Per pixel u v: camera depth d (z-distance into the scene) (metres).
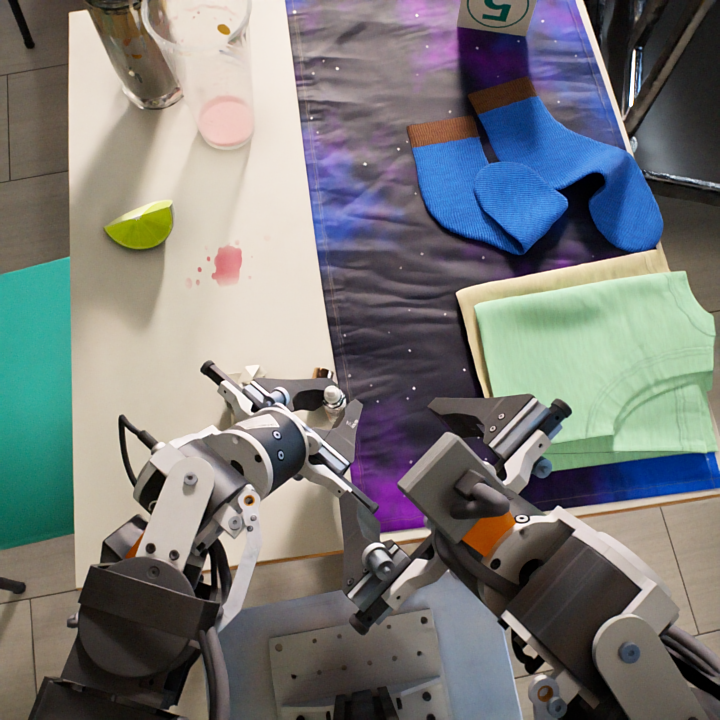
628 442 0.628
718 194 1.249
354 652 0.822
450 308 0.681
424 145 0.735
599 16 1.361
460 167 0.727
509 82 0.761
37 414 0.939
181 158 0.735
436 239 0.704
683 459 0.634
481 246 0.702
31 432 0.932
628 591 0.286
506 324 0.654
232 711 0.811
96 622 0.373
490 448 0.419
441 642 0.835
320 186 0.724
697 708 0.280
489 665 0.826
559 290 0.661
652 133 1.275
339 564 1.316
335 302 0.683
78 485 0.627
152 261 0.697
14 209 1.554
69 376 0.956
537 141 0.737
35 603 1.293
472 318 0.667
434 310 0.680
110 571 0.379
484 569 0.333
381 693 0.761
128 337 0.672
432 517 0.312
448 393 0.654
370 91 0.761
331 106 0.755
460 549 0.333
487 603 0.340
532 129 0.741
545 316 0.654
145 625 0.375
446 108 0.754
